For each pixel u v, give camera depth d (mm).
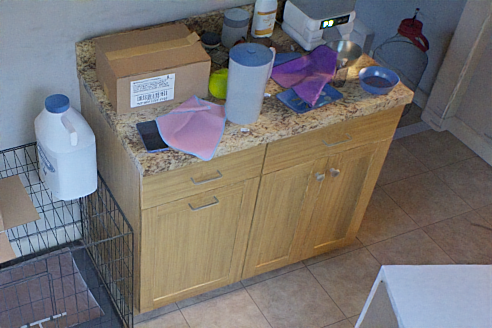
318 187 2477
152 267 2438
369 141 2396
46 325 2394
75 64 2395
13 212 2276
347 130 2304
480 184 3251
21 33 2229
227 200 2338
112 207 2530
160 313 2756
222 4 2451
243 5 2482
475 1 3067
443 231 3043
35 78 2373
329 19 2355
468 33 3156
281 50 2437
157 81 2152
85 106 2466
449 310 1696
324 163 2387
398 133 3522
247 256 2625
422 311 1695
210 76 2214
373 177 2568
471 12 3105
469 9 3111
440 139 3488
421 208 3146
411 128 3548
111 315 2520
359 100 2236
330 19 2356
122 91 2138
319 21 2350
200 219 2356
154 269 2452
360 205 2673
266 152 2225
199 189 2228
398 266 1797
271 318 2729
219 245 2513
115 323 2708
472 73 3281
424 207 3150
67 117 2205
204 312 2755
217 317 2737
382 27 3788
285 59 2336
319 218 2628
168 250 2414
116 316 2729
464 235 3024
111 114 2206
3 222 2245
